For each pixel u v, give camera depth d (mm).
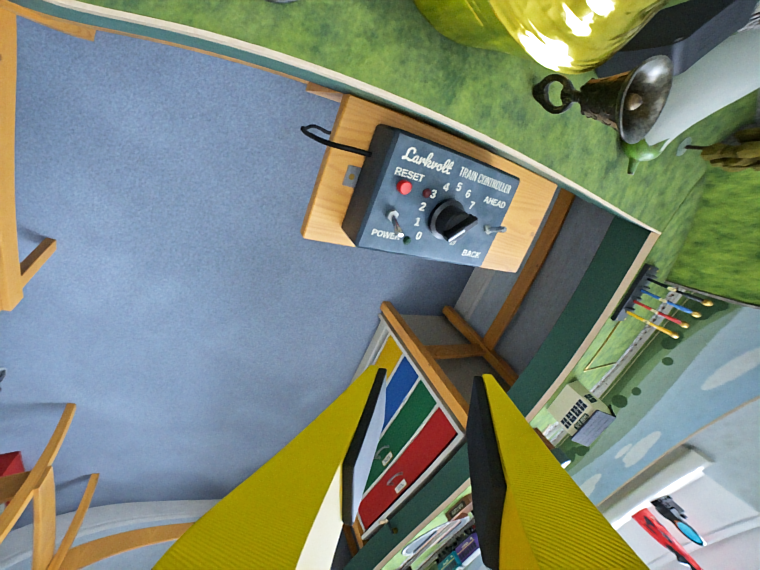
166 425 1473
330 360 1574
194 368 1364
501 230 353
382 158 313
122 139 931
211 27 199
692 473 700
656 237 528
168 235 1099
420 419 1108
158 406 1404
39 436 1284
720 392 678
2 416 1179
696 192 499
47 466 1001
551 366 688
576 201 1148
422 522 898
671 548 763
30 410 1209
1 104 522
